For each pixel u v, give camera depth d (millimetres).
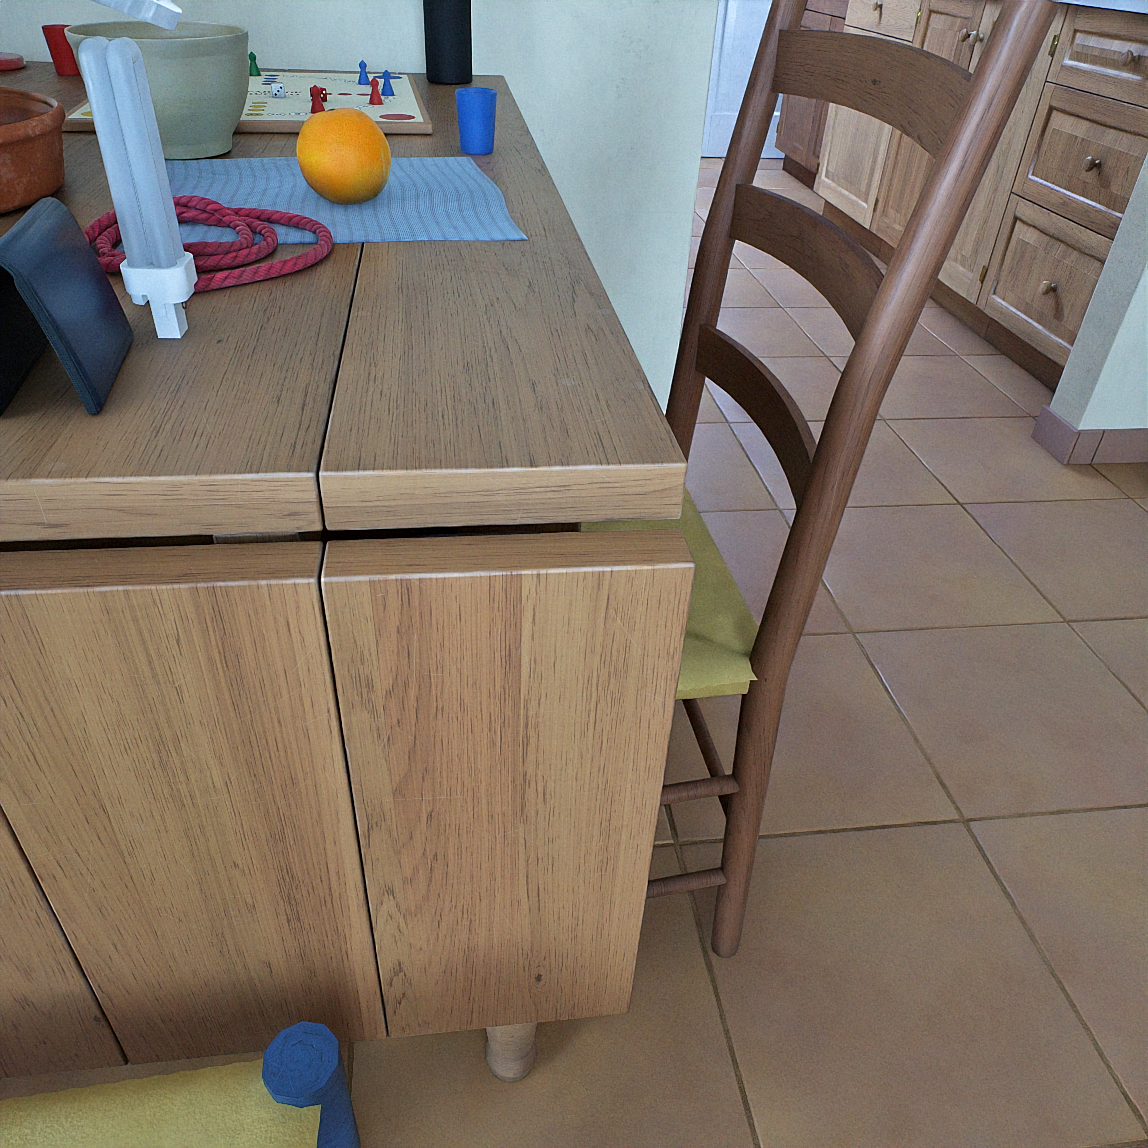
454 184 847
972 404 2330
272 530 417
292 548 413
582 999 631
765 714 803
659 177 1601
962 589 1659
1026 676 1468
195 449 415
